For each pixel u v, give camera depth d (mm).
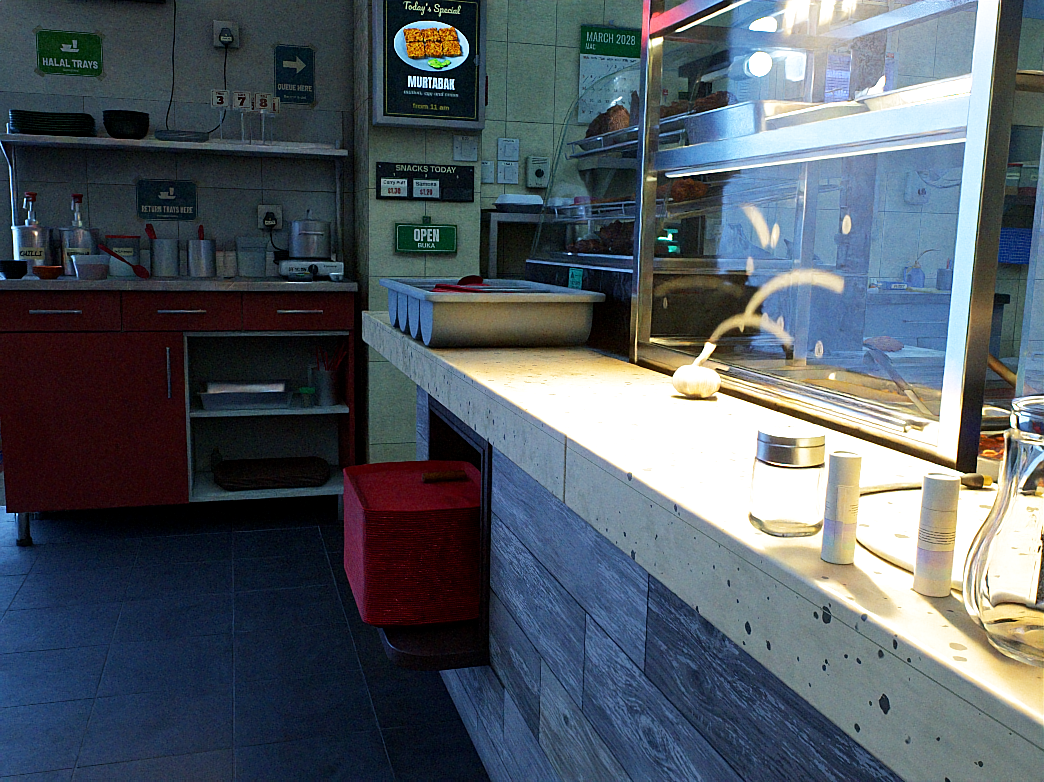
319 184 3621
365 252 3391
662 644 1084
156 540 3249
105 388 3130
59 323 3059
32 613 2611
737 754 926
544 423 1027
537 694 1548
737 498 731
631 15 3866
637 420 1039
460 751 1961
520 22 3742
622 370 1436
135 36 3363
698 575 691
